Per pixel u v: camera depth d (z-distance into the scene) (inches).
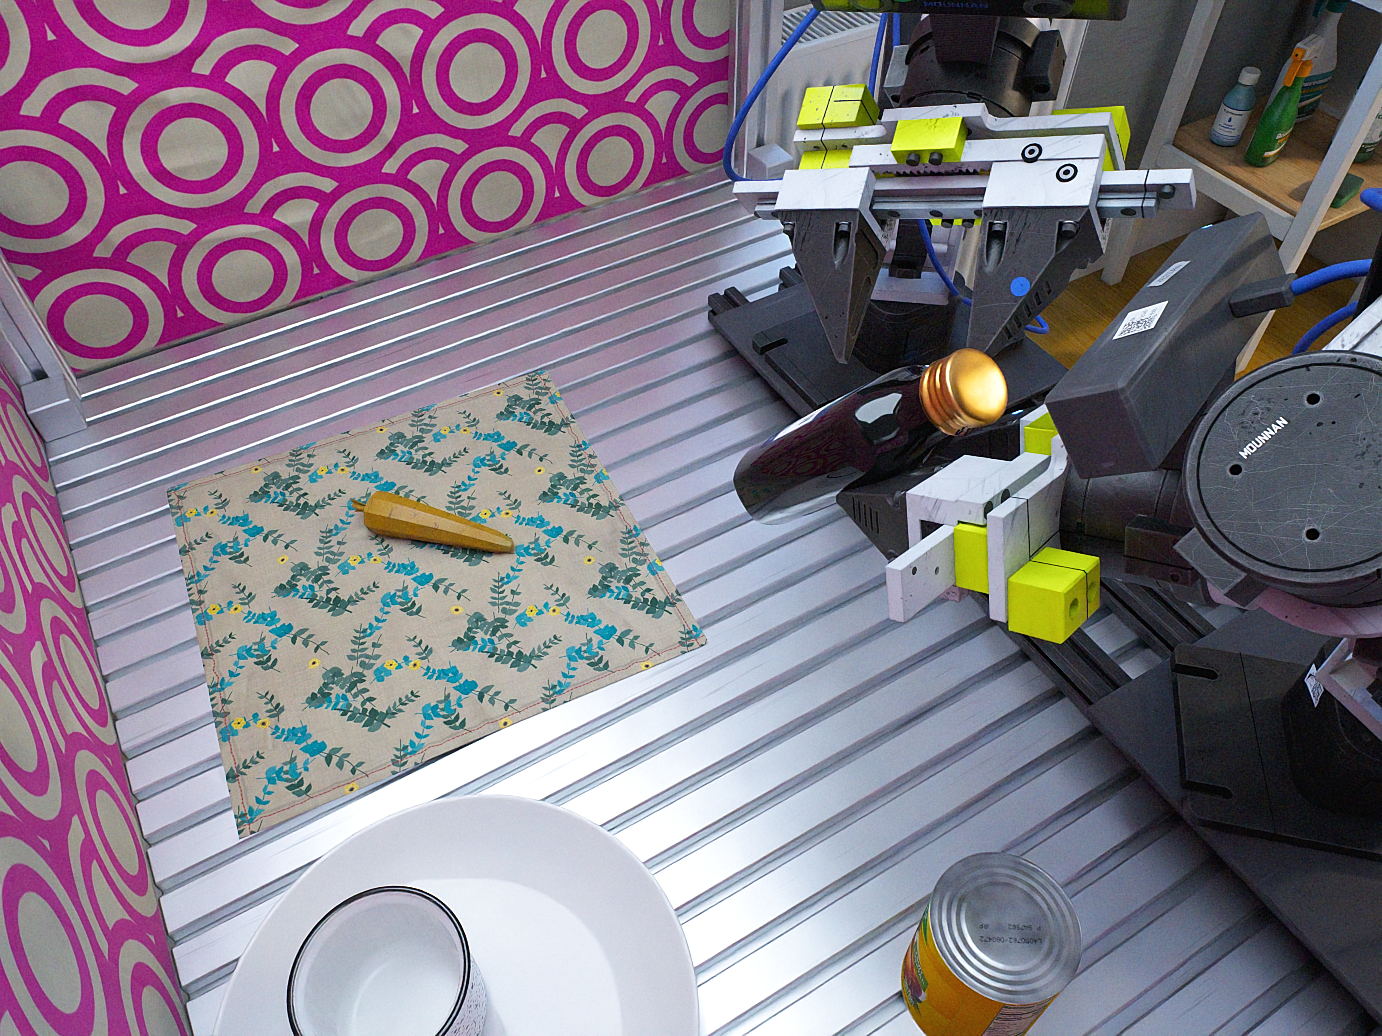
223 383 37.72
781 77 53.56
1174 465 14.06
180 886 26.09
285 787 27.27
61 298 35.98
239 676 29.52
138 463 35.49
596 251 43.19
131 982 21.05
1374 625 11.34
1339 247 88.28
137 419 36.53
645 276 41.70
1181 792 25.41
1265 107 80.21
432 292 41.11
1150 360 12.04
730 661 30.26
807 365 35.26
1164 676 27.56
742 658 29.77
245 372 38.52
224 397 37.23
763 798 27.10
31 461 32.78
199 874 26.29
